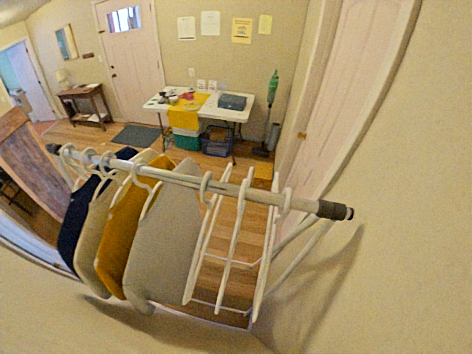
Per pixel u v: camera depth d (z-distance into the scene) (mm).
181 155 2450
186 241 765
